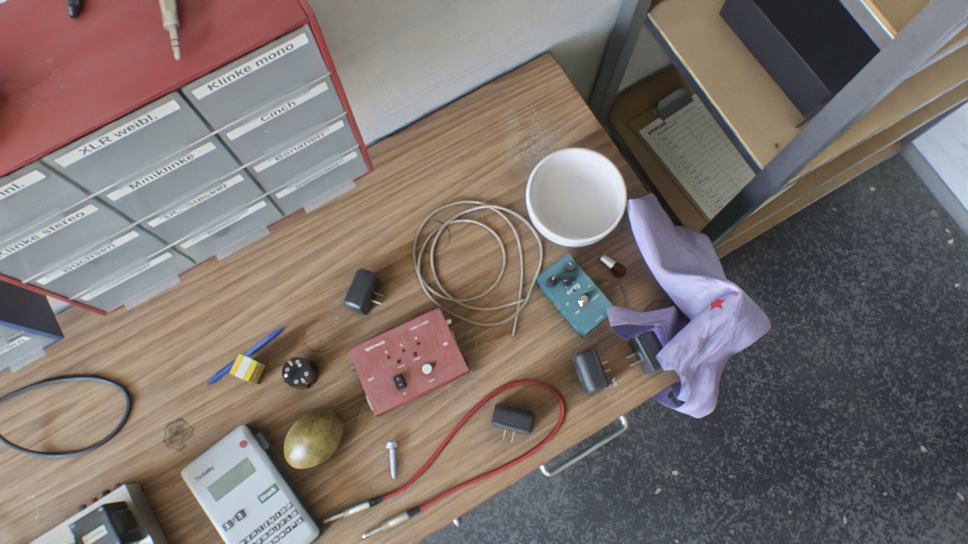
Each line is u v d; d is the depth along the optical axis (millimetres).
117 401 1067
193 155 668
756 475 1900
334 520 1023
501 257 1123
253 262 1122
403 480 1037
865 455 1912
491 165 1162
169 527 1021
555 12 1131
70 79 571
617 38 1281
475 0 979
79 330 1095
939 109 1602
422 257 1123
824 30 1102
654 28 1220
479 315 1099
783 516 1873
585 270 1117
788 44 1099
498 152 1168
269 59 604
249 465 996
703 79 1179
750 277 2038
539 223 1077
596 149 1169
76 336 1092
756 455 1913
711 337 1016
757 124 1158
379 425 1057
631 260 1121
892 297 2023
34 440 1053
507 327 1094
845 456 1912
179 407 1065
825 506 1879
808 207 2092
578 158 1133
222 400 1067
